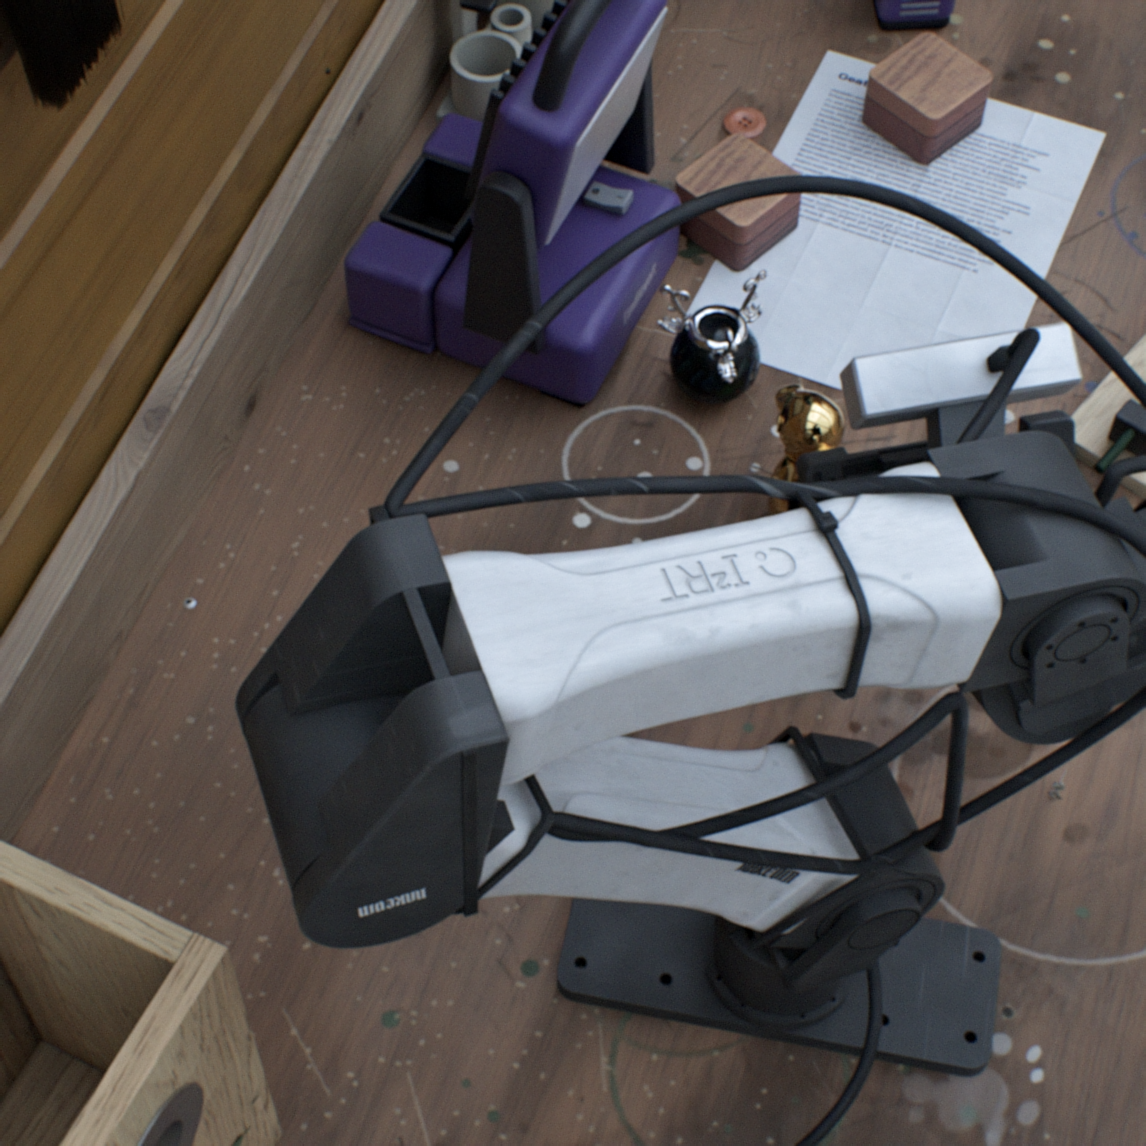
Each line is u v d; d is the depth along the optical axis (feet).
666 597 2.326
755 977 3.162
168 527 3.713
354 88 4.003
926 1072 3.263
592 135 3.526
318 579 3.756
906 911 2.956
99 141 3.199
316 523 3.821
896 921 2.974
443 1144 3.201
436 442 2.357
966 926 3.355
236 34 3.557
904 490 2.438
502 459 3.899
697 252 4.172
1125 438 3.799
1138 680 2.691
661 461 3.897
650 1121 3.221
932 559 2.402
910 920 2.988
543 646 2.269
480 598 2.295
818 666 2.426
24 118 2.967
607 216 3.951
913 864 2.933
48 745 3.495
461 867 2.383
